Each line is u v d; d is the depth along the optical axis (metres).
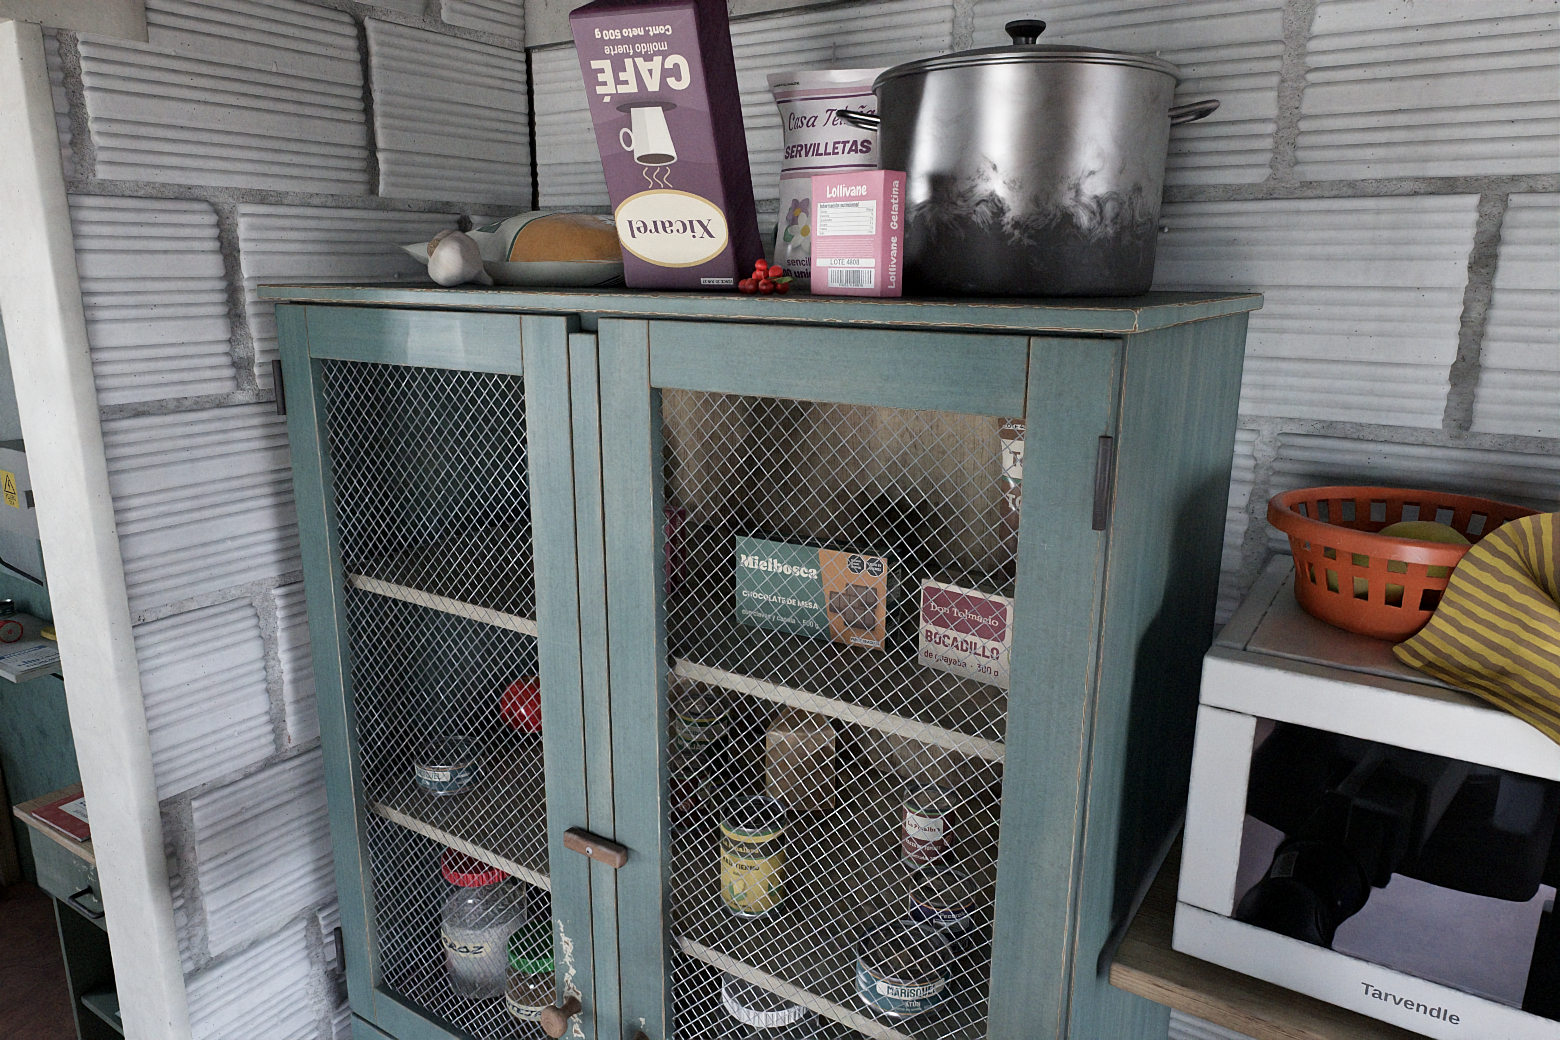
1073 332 0.673
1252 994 0.779
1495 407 0.916
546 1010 1.039
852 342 0.741
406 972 1.376
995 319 0.669
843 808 1.244
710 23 0.779
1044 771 0.724
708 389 0.819
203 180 1.098
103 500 1.054
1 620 2.563
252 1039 1.288
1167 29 0.999
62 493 1.070
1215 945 0.786
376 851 1.308
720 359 0.807
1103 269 0.798
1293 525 0.791
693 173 0.826
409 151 1.305
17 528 2.491
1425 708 0.677
